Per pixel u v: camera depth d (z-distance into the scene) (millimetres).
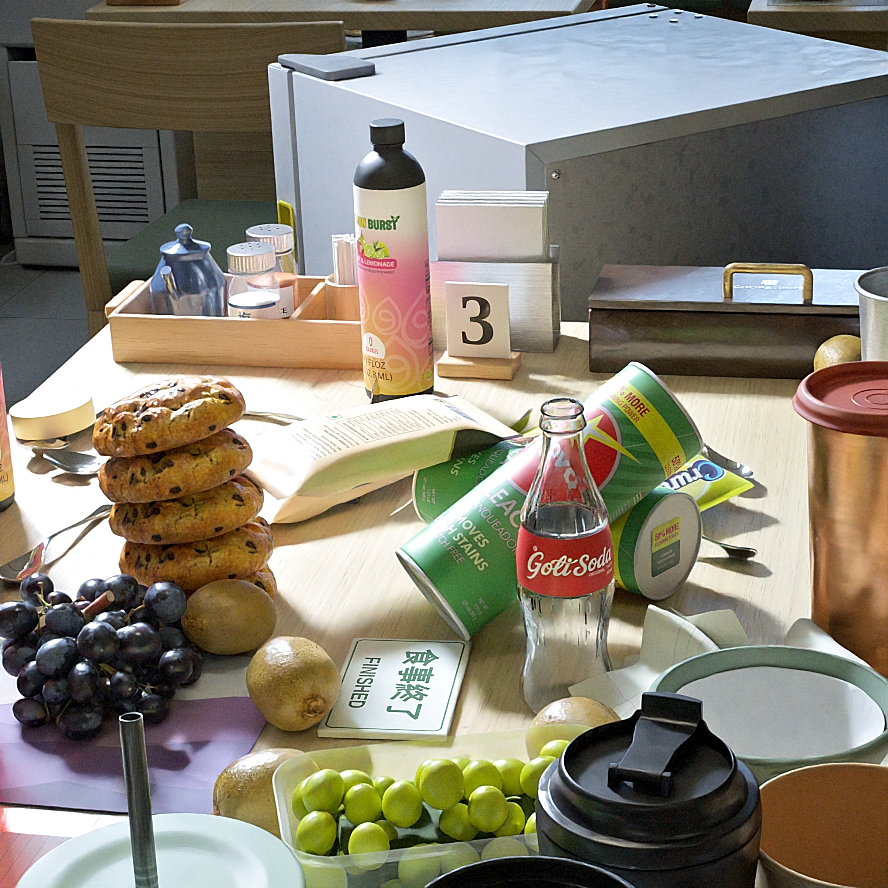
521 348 1697
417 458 1303
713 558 1326
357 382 1650
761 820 818
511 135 1808
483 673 1196
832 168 1975
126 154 4354
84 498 1454
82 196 2842
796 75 1986
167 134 4287
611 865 790
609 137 1822
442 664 1198
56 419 1544
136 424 1237
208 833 720
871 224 2023
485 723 1143
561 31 2230
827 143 1962
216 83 2680
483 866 699
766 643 1217
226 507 1244
